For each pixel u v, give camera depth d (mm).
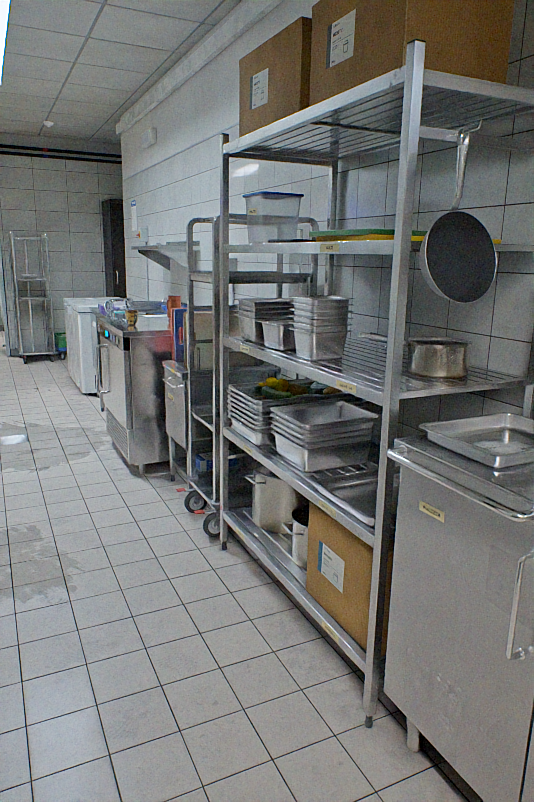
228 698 1808
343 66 1598
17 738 1645
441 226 1404
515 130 1714
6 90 5226
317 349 1911
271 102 2014
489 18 1437
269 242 2088
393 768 1570
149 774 1539
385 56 1428
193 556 2657
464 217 1397
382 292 2353
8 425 4609
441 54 1407
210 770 1554
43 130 6913
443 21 1388
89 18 3591
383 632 1685
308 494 1901
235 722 1715
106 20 3617
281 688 1854
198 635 2105
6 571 2503
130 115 5573
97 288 7926
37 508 3124
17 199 7278
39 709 1751
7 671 1907
